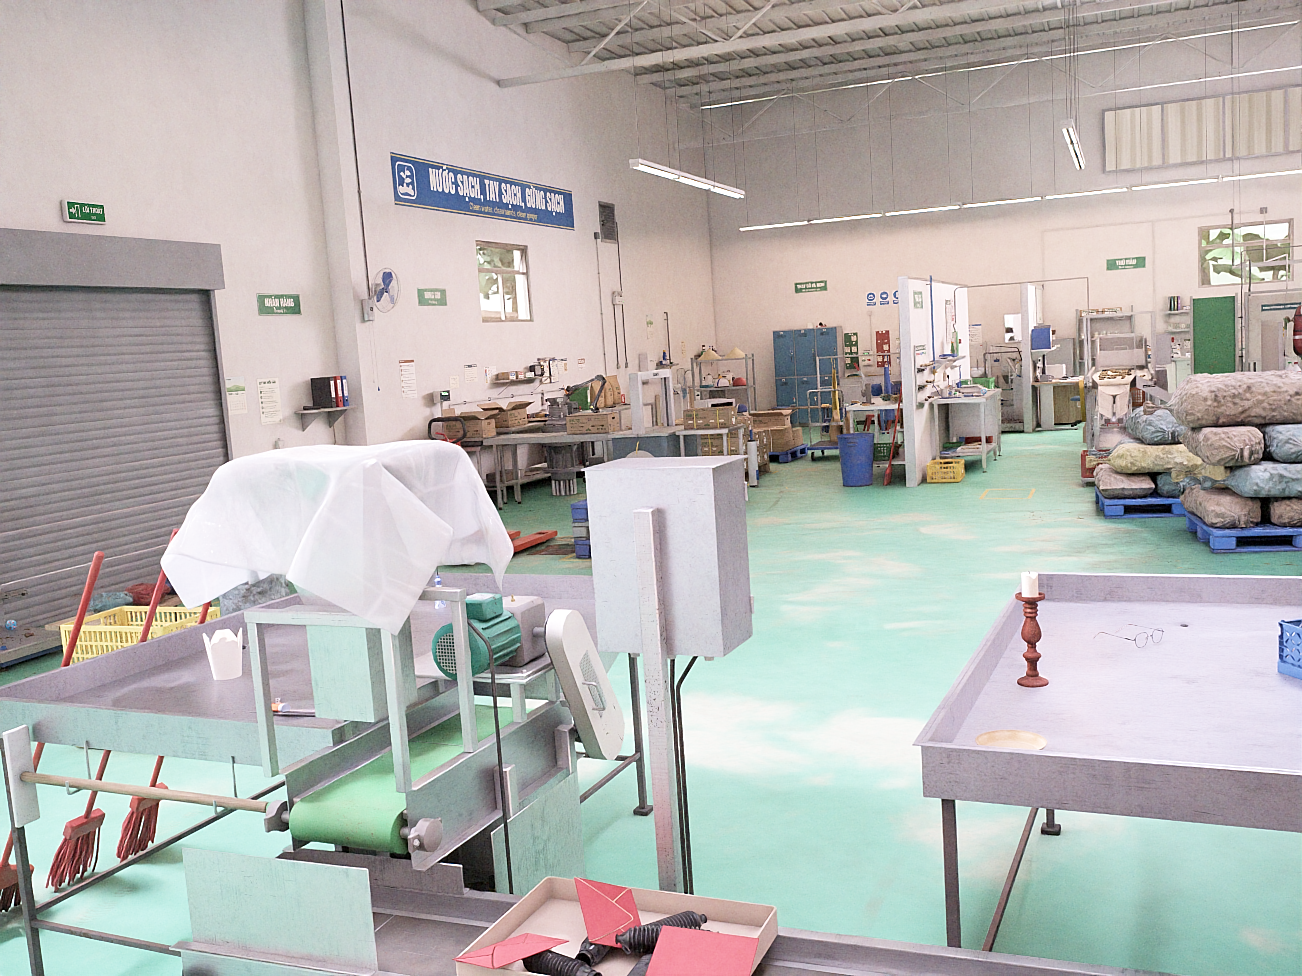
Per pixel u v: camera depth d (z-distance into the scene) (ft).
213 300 33.897
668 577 7.987
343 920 7.466
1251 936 10.736
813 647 21.637
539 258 53.323
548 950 7.203
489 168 49.288
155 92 32.394
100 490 30.188
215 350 34.212
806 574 28.241
